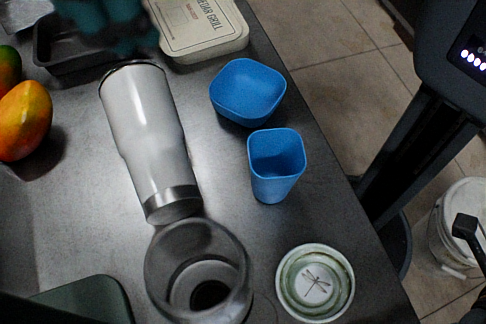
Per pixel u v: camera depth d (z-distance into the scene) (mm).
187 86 591
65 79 595
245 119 514
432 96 640
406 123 735
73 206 490
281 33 1884
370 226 488
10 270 443
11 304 198
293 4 1999
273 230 483
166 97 487
